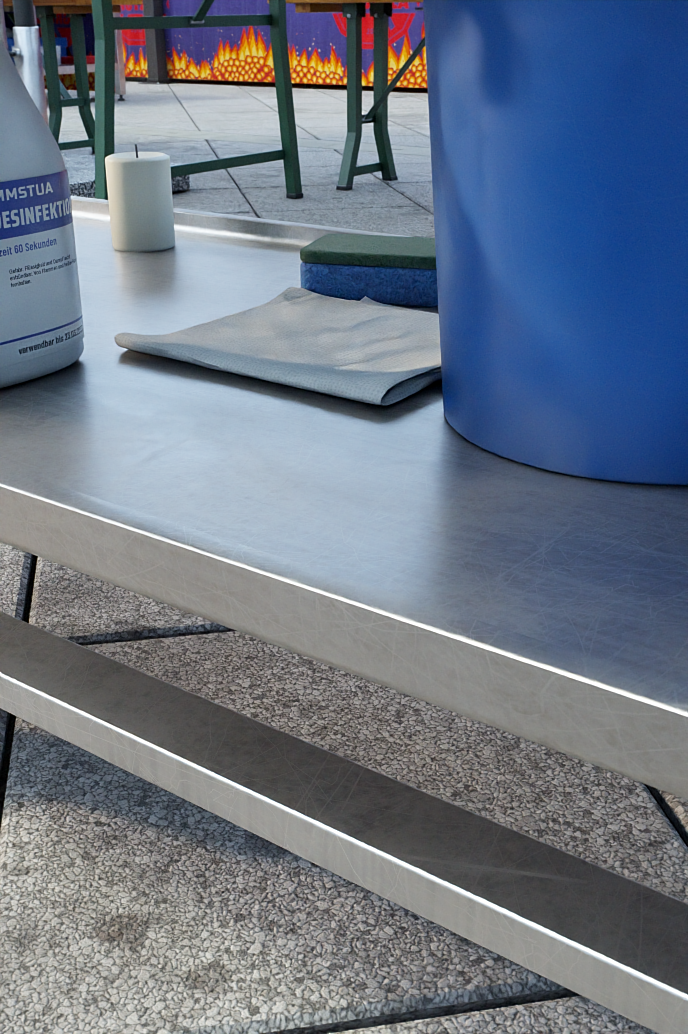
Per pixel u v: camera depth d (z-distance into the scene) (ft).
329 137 14.046
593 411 1.498
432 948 1.988
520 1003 1.916
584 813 2.314
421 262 2.391
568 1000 1.882
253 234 3.126
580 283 1.432
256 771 1.492
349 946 1.994
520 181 1.428
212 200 9.611
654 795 2.419
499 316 1.529
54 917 2.065
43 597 3.179
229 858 2.202
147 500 1.495
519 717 1.050
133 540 1.295
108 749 1.610
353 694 2.720
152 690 1.671
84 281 2.685
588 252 1.411
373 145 13.227
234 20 8.702
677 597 1.240
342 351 2.074
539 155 1.397
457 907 1.300
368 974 1.936
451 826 1.390
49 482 1.554
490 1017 1.852
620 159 1.348
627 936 1.224
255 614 1.215
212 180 10.691
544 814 2.312
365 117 10.086
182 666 2.843
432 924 2.039
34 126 1.876
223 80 24.484
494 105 1.418
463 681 1.076
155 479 1.560
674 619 1.196
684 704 0.955
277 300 2.442
